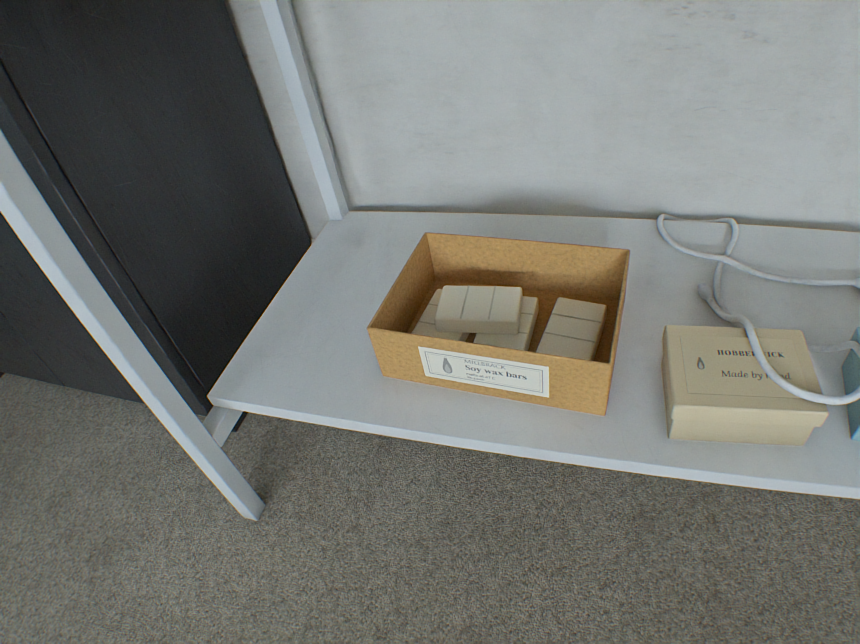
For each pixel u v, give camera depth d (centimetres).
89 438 84.8
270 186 83.6
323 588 61.5
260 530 68.3
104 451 82.2
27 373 87.3
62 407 91.4
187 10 62.1
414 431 53.6
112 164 55.2
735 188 69.2
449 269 67.7
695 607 53.1
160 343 65.1
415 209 87.4
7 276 64.8
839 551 53.7
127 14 53.8
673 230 69.7
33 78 44.8
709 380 45.3
